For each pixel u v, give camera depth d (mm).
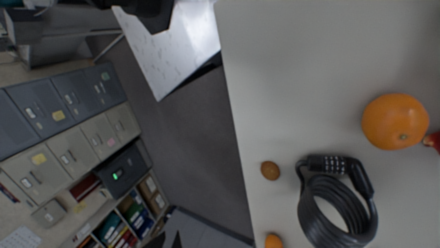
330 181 247
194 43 382
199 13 339
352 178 207
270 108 257
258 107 267
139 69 1576
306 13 176
